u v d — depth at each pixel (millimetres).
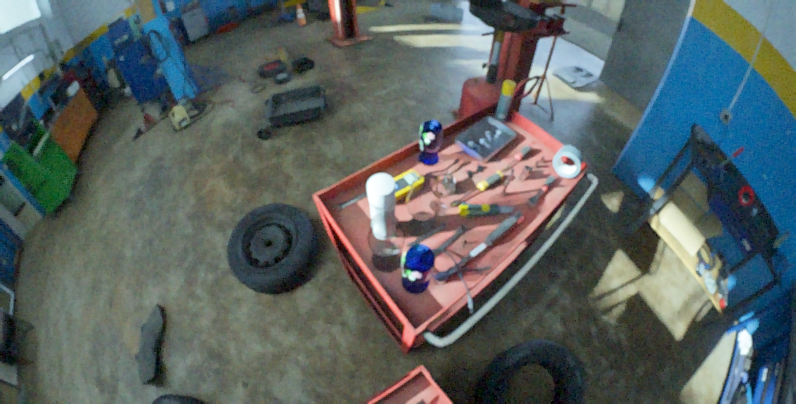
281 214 1595
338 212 836
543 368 1092
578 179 823
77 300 1253
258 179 2019
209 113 2748
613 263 1404
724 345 679
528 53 1681
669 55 1797
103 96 3776
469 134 1036
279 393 1094
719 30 499
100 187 2138
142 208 1894
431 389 590
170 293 1417
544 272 1441
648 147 1484
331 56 3382
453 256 727
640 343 1023
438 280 666
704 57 720
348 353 1242
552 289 1367
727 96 658
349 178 857
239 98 2877
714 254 960
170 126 2701
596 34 4903
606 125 2343
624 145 2139
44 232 1711
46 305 1116
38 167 1379
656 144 1403
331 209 844
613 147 2117
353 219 818
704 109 889
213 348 1220
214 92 3090
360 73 2991
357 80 2884
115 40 2157
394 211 678
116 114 3377
